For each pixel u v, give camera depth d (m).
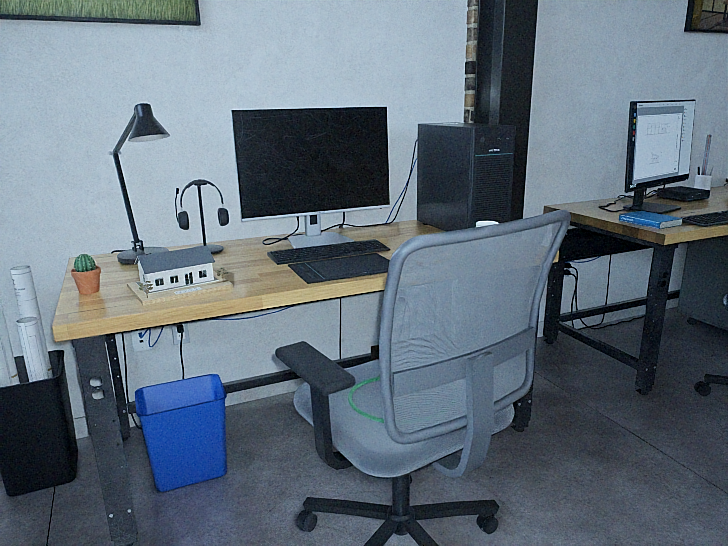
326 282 1.722
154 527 1.789
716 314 3.085
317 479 2.003
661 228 2.332
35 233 2.017
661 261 2.326
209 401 1.905
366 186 2.200
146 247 2.080
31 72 1.882
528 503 1.868
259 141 1.998
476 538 1.724
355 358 2.584
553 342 3.068
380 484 1.971
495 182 2.119
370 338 2.714
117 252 2.104
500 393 1.341
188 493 1.942
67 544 1.726
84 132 1.992
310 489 1.952
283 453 2.153
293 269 1.833
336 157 2.125
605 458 2.093
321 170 2.112
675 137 2.687
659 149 2.612
